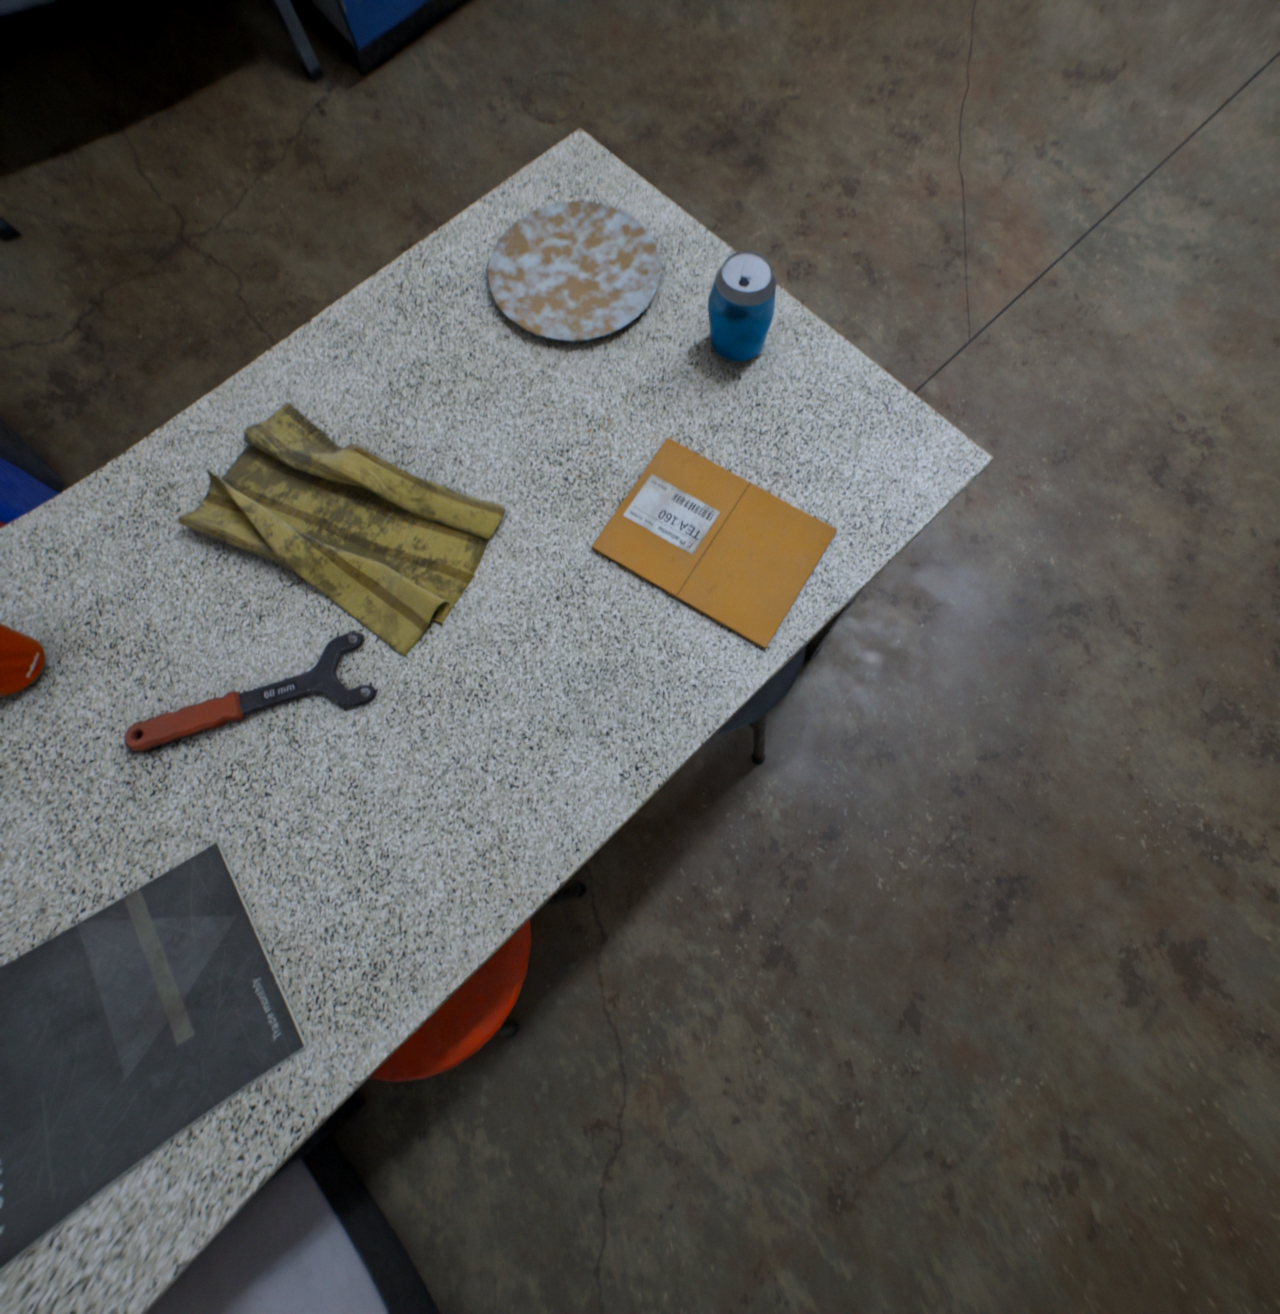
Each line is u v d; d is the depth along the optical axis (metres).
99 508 0.822
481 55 2.048
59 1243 0.634
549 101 2.002
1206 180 1.891
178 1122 0.645
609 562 0.801
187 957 0.682
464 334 0.888
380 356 0.879
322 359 0.879
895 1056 1.322
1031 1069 1.316
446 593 0.789
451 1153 1.281
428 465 0.836
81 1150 0.644
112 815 0.724
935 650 1.543
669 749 0.740
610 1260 1.237
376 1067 0.660
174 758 0.740
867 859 1.421
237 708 0.740
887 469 0.832
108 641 0.777
